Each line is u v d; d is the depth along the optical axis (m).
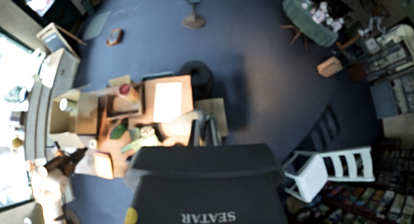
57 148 0.272
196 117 0.152
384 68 1.012
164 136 0.613
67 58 1.144
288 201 1.283
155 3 1.816
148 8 1.774
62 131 0.489
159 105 0.640
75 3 1.197
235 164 0.068
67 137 0.410
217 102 0.981
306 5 1.098
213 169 0.066
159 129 0.618
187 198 0.052
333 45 2.204
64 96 0.440
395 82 1.272
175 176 0.062
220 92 1.538
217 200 0.052
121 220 1.097
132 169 0.062
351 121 1.743
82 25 1.621
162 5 1.809
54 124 0.429
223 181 0.061
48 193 0.179
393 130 1.453
